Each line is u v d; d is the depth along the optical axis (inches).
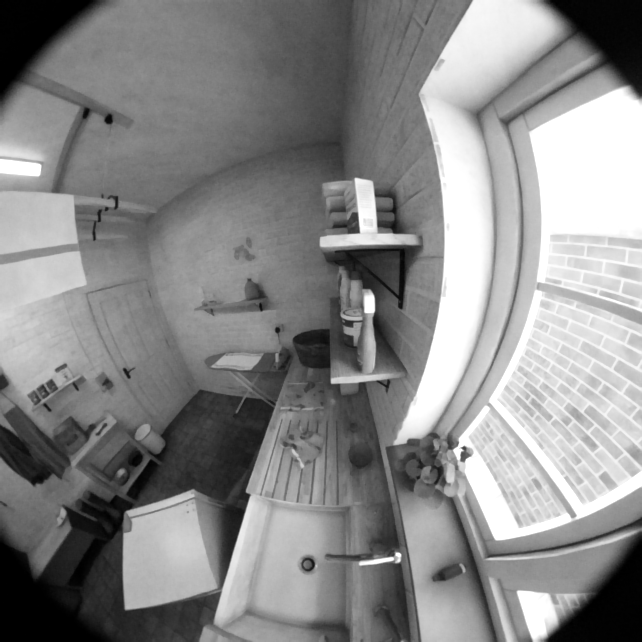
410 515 7.49
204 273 52.48
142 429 33.21
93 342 22.86
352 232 11.97
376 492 14.40
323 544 10.66
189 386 73.53
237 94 10.86
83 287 18.54
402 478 11.85
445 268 8.16
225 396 77.86
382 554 4.29
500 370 7.45
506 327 7.21
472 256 7.53
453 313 9.24
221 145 24.96
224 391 78.54
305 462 20.67
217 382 75.99
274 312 56.76
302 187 39.88
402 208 12.12
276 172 37.89
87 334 20.56
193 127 14.78
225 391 78.40
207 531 8.24
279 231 45.85
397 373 14.82
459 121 3.47
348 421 28.49
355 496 14.42
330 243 10.77
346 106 16.52
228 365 53.20
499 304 7.34
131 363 39.63
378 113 8.71
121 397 30.91
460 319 9.35
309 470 19.28
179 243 47.70
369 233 10.30
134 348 42.37
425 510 7.41
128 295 40.16
